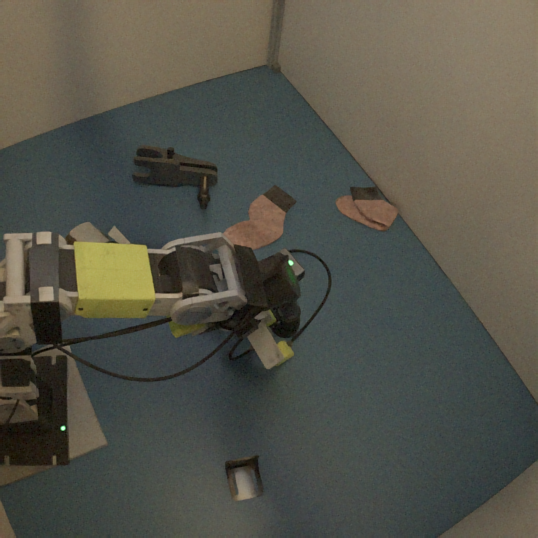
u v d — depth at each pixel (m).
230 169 1.079
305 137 1.149
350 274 0.967
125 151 1.084
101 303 0.492
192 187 1.045
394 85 0.909
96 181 1.034
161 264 0.559
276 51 1.234
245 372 0.848
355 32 0.944
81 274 0.490
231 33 1.148
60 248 0.497
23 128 1.057
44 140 1.086
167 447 0.770
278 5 1.119
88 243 0.513
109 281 0.500
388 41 0.872
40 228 0.962
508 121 0.705
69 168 1.048
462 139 0.809
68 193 1.012
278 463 0.772
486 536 0.514
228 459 0.769
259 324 0.698
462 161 0.829
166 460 0.759
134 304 0.510
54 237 0.492
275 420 0.809
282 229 1.001
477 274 0.899
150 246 0.962
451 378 0.871
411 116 0.902
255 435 0.793
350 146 1.123
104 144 1.091
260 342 0.693
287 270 0.606
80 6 0.901
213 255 0.607
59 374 0.794
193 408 0.808
